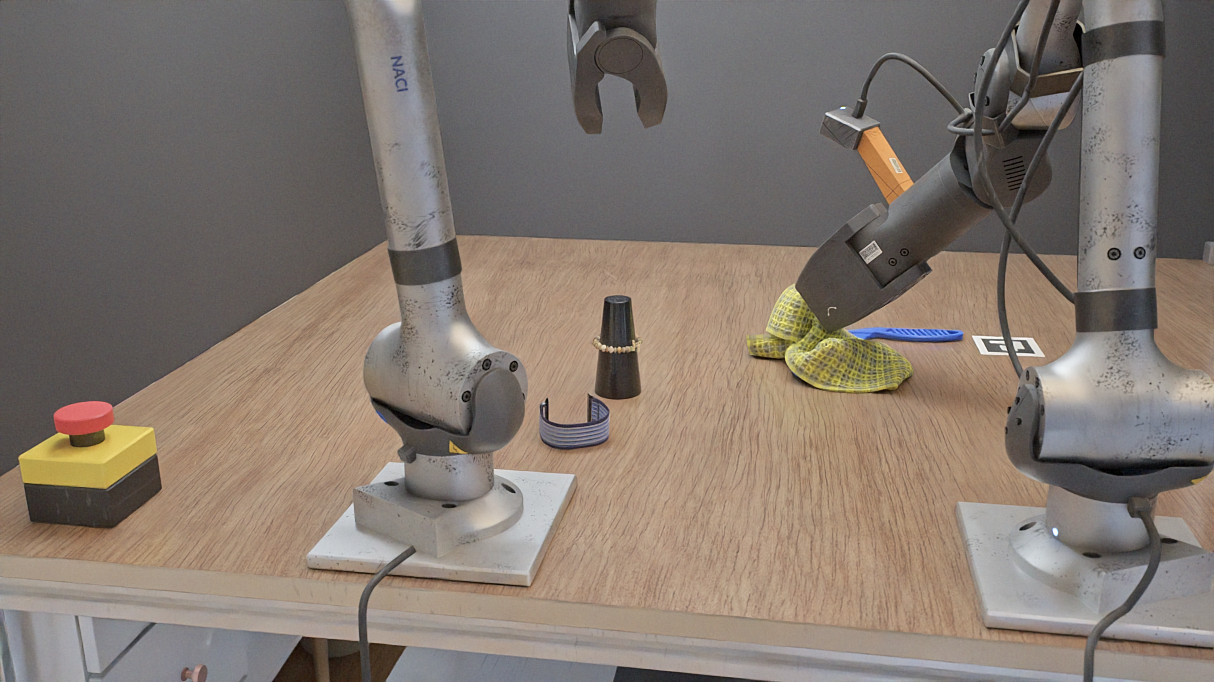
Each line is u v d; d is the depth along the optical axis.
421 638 0.773
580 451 0.964
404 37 0.688
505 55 1.678
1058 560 0.726
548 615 0.739
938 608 0.724
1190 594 0.718
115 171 1.053
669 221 1.713
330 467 0.935
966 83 1.580
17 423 0.939
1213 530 0.825
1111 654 0.679
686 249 1.678
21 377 0.941
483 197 1.752
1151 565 0.675
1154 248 0.709
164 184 1.134
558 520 0.830
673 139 1.674
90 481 0.824
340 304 1.402
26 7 0.927
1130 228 0.702
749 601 0.732
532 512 0.829
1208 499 0.873
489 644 0.766
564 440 0.964
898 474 0.917
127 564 0.785
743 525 0.833
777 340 1.183
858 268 1.069
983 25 1.554
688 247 1.690
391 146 0.711
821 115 1.627
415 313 0.757
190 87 1.173
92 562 0.789
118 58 1.051
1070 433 0.698
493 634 0.769
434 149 0.723
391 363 0.787
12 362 0.929
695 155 1.675
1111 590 0.694
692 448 0.969
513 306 1.391
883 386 1.093
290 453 0.963
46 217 0.962
